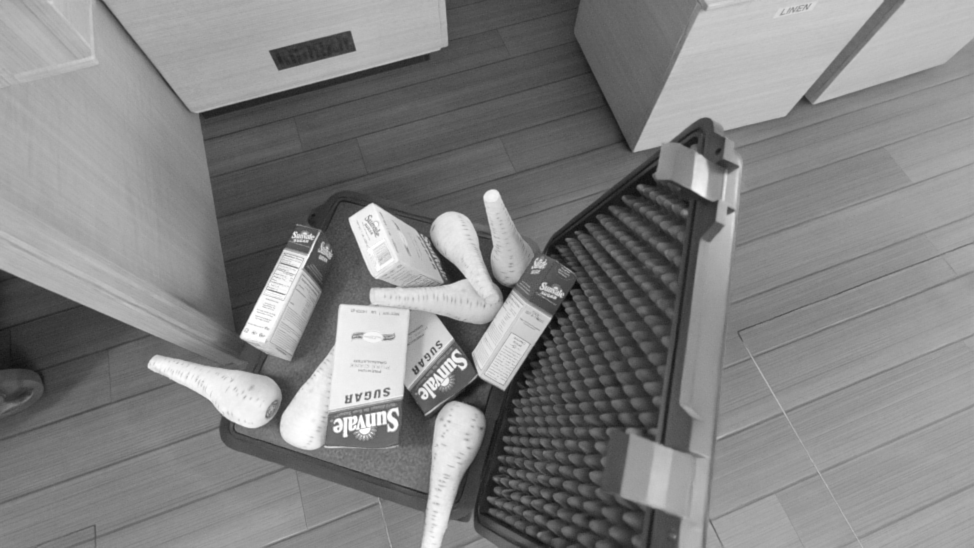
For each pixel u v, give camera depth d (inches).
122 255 23.76
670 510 12.09
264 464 31.03
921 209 38.74
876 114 42.46
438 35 40.63
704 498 13.47
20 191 18.49
